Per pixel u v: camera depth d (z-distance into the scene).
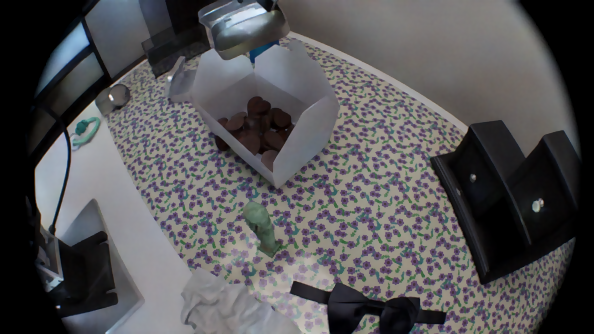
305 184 0.394
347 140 0.435
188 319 0.255
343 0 0.546
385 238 0.347
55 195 0.393
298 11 0.678
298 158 0.368
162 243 0.348
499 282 0.292
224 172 0.408
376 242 0.344
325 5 0.597
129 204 0.382
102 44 1.559
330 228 0.358
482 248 0.306
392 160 0.413
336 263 0.332
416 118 0.462
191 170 0.412
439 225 0.352
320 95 0.373
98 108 0.488
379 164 0.409
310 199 0.381
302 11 0.668
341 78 0.522
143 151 0.439
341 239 0.349
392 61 0.591
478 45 0.378
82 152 0.454
